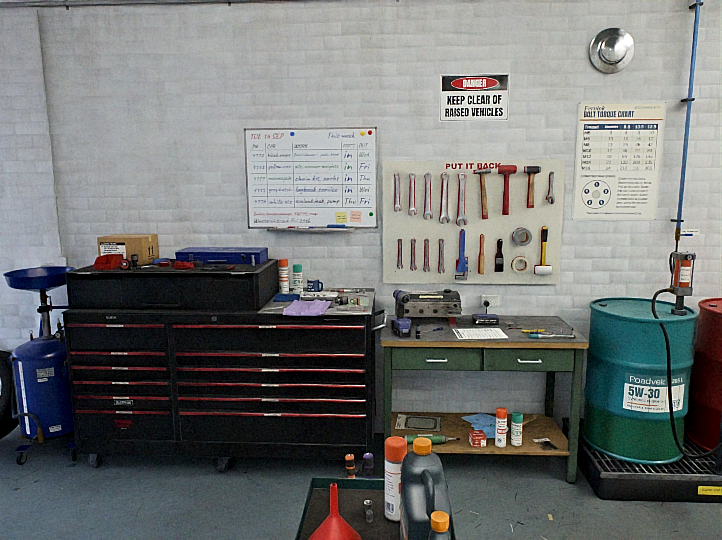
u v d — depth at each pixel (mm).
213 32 3482
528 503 3019
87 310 3202
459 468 3390
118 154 3650
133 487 3207
